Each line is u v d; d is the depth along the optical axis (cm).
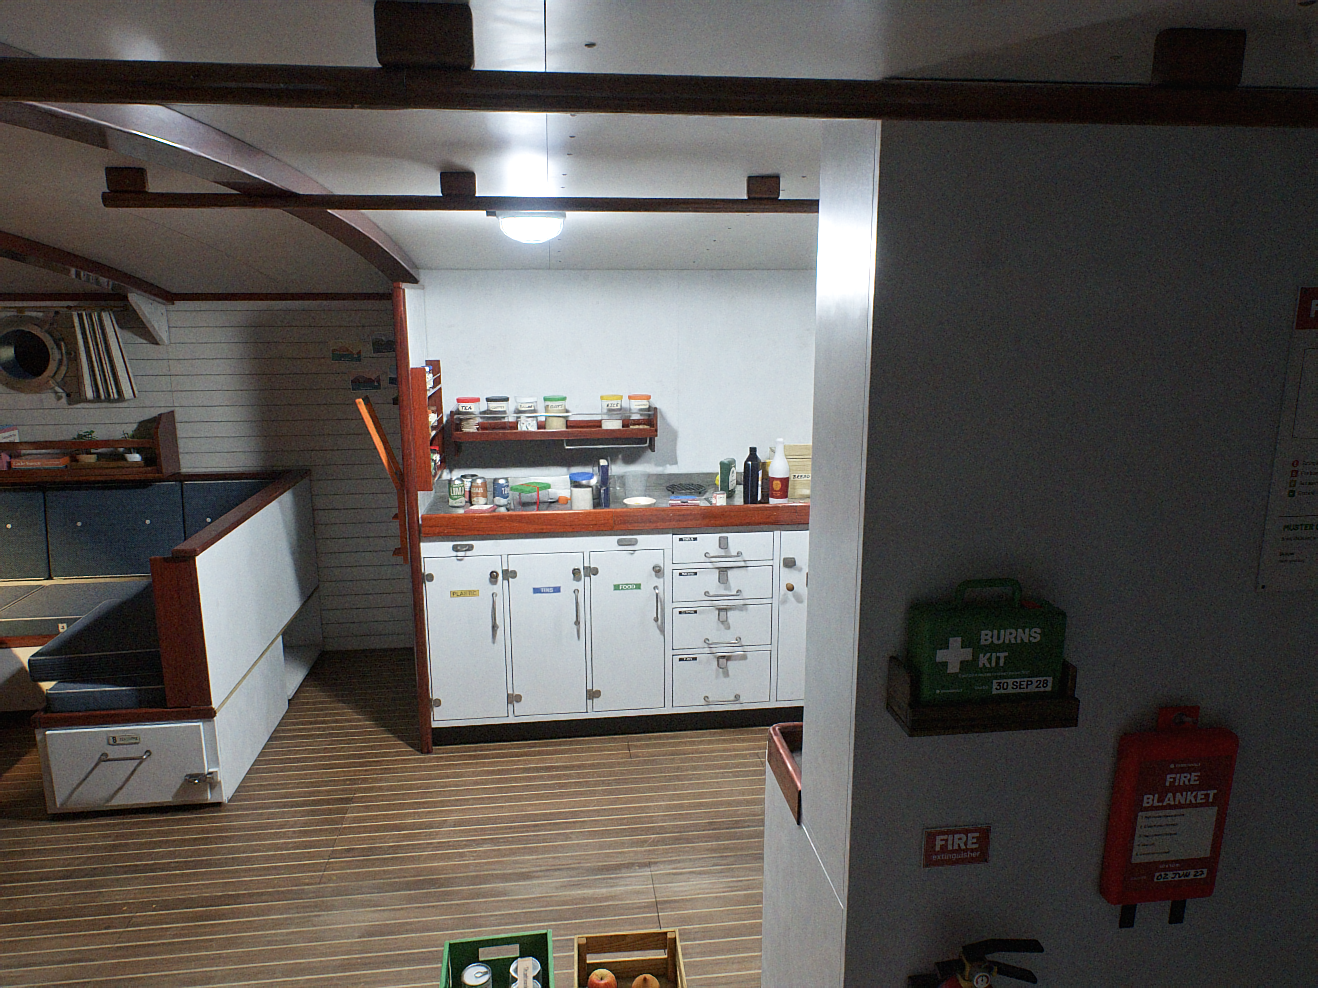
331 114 136.4
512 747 361.1
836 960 136.5
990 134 110.4
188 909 265.9
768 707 372.7
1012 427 118.6
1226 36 82.1
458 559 344.1
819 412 137.0
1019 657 118.0
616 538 350.0
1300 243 118.2
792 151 175.5
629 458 403.2
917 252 112.3
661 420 401.4
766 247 343.2
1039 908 134.8
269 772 342.8
